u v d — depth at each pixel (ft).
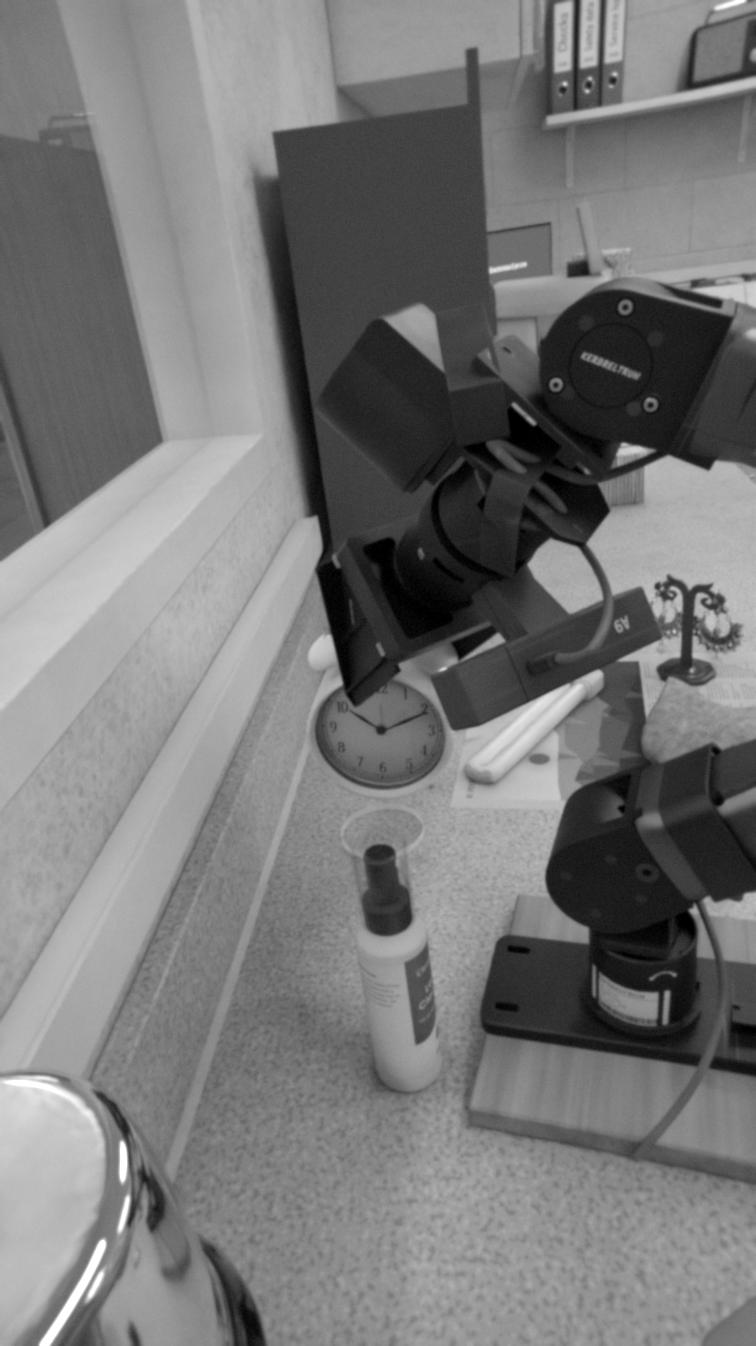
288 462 3.259
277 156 2.908
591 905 1.630
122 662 1.745
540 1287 1.436
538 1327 1.393
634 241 10.575
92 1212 0.524
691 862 1.498
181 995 1.783
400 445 1.341
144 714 1.835
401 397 1.318
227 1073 1.851
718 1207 1.515
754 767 1.468
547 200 10.464
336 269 3.042
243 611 2.544
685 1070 1.683
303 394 3.599
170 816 1.719
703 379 1.194
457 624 1.616
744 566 3.926
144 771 1.818
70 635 1.536
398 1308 1.433
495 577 1.474
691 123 10.030
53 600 1.698
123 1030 1.600
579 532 1.340
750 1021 1.689
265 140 3.223
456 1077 1.781
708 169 10.201
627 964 1.656
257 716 2.577
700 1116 1.600
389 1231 1.533
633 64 9.848
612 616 1.369
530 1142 1.644
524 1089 1.683
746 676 3.065
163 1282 0.544
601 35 9.268
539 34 5.887
